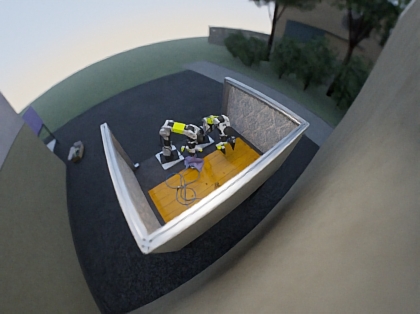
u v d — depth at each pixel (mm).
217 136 1448
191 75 4646
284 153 765
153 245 384
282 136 1028
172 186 1108
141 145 2525
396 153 153
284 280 255
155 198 1041
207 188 1105
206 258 1477
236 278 513
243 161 1264
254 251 726
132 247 1492
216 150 1335
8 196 518
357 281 85
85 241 1423
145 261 1404
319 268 191
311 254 263
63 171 1947
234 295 360
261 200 1931
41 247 704
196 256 1489
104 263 1297
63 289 626
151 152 2425
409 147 110
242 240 1491
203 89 3884
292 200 1121
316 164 1420
